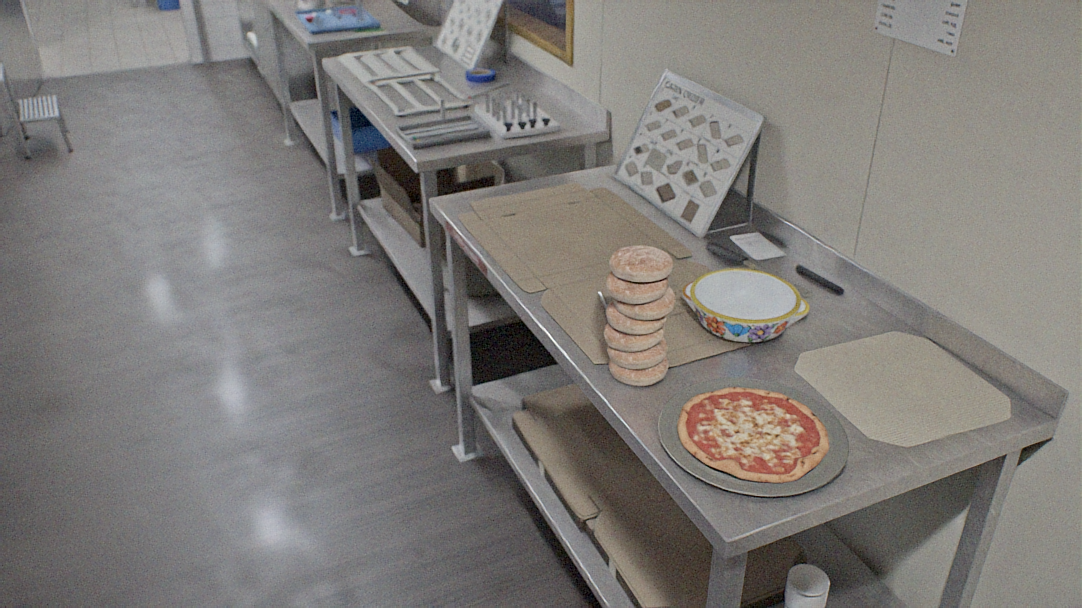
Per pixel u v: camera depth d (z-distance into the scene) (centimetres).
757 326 174.7
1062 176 149.3
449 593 236.0
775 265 209.6
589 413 256.9
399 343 340.7
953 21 162.1
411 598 234.7
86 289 378.9
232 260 400.7
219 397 311.8
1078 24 141.3
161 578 241.3
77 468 280.2
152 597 235.7
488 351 335.4
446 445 288.4
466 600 234.0
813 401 162.5
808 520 140.6
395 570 243.0
